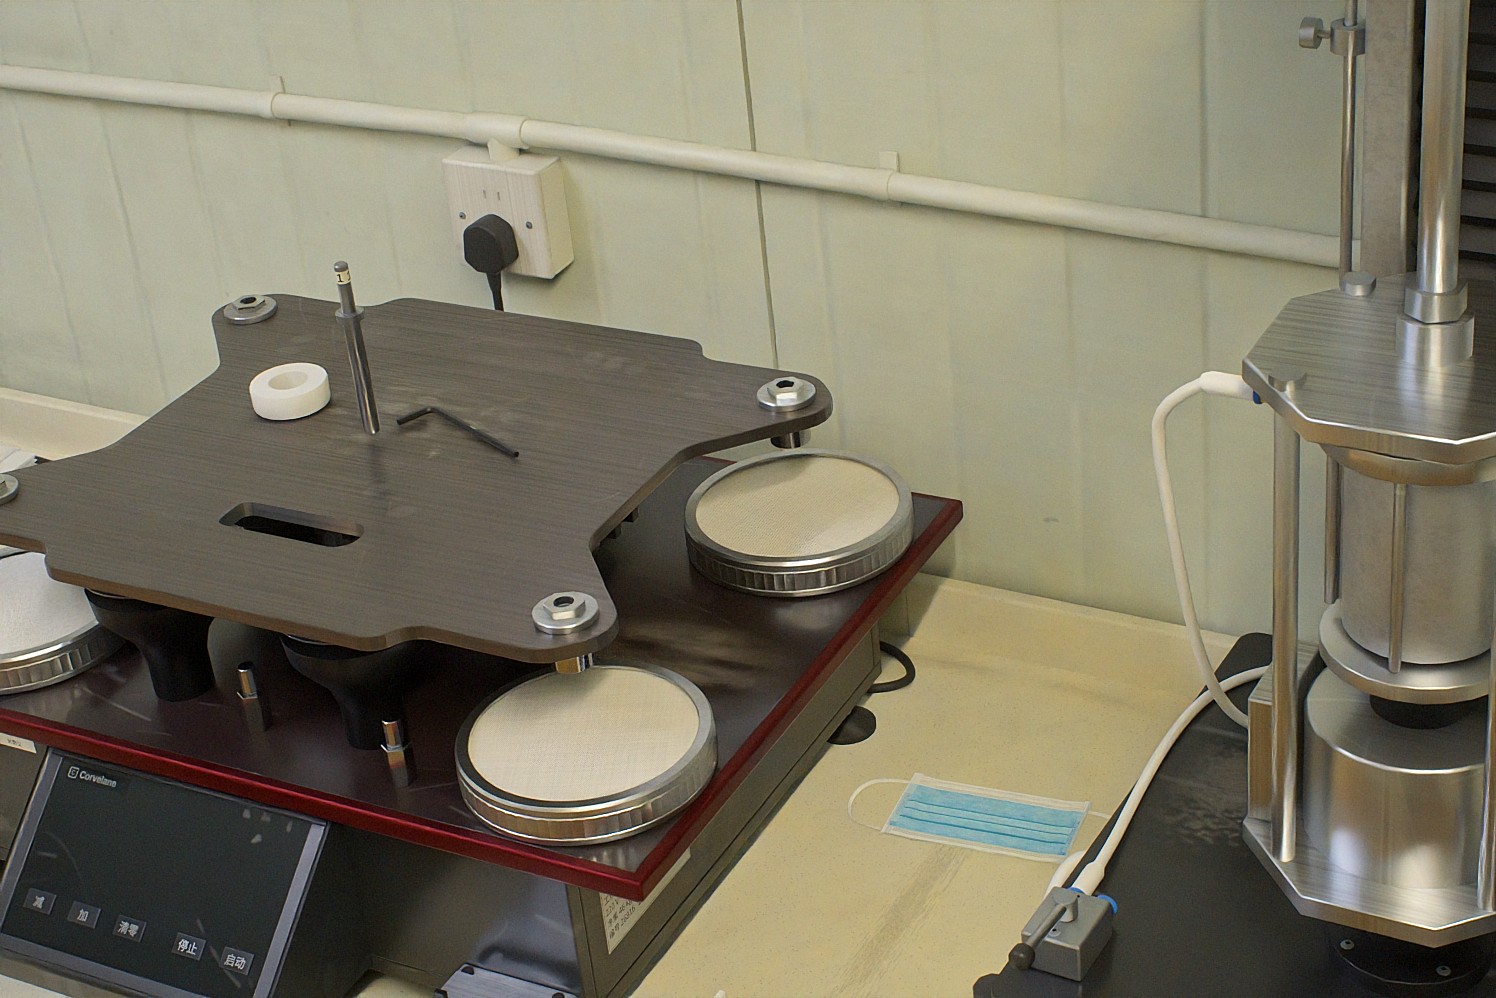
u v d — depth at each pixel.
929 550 1.688
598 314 1.939
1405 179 1.150
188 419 1.707
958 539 1.873
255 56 1.985
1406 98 1.131
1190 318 1.686
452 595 1.478
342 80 1.953
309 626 1.465
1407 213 1.159
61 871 1.585
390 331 1.795
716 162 1.791
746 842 1.720
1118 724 1.795
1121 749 1.769
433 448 1.637
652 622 1.629
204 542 1.560
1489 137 1.130
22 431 2.325
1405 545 1.097
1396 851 1.159
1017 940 1.606
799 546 1.646
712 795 1.465
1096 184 1.673
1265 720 1.189
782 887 1.674
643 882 1.404
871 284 1.800
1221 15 1.573
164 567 1.538
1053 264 1.719
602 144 1.833
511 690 1.529
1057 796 1.730
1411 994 1.211
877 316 1.811
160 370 2.218
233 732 1.567
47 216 2.194
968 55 1.674
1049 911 1.260
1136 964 1.254
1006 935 1.611
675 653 1.596
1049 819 1.706
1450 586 1.103
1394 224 1.163
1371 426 1.036
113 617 1.548
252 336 1.810
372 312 1.826
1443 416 1.037
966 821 1.713
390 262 2.020
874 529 1.656
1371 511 1.102
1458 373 1.067
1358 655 1.141
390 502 1.581
